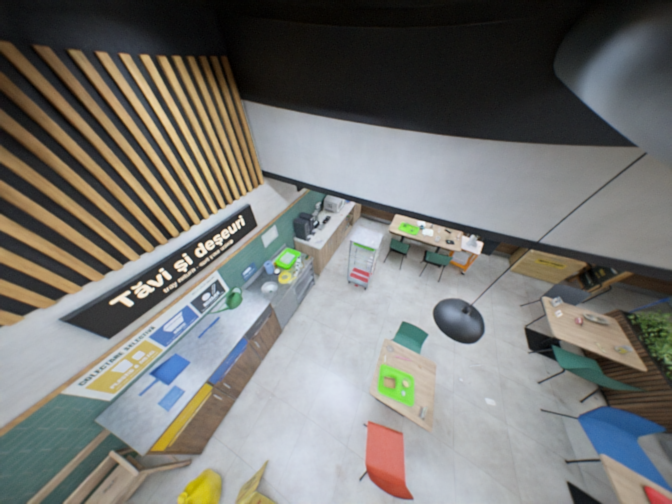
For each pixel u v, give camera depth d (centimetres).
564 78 113.8
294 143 232.3
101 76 147.7
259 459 272.6
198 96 192.1
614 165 148.9
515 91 142.6
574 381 347.3
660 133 51.1
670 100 50.7
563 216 174.3
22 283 149.3
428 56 147.7
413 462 274.6
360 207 582.5
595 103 79.3
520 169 164.9
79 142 146.8
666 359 300.8
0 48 123.2
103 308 180.2
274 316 322.6
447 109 159.3
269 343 338.8
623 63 69.4
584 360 324.7
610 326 330.9
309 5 93.7
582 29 109.9
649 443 312.4
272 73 197.5
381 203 231.7
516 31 130.5
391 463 240.3
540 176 163.4
